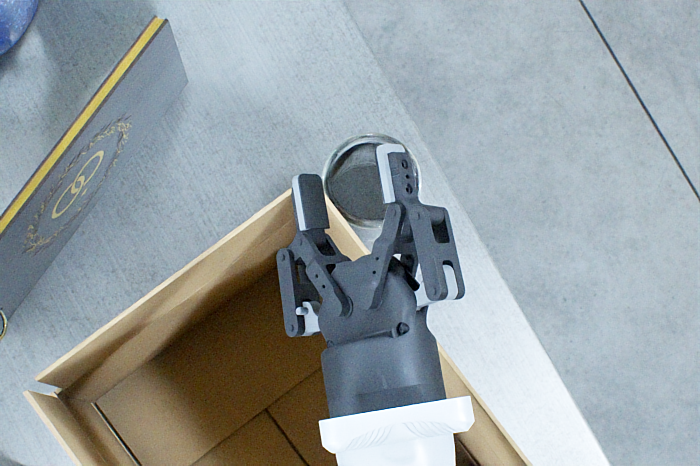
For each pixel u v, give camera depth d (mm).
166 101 1373
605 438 2258
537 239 2302
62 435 1035
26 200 1179
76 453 1038
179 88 1386
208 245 1379
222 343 1357
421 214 881
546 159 2322
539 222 2306
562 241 2303
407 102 2330
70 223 1341
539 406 1364
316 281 935
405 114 1404
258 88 1403
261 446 1348
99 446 1183
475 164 2318
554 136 2328
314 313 955
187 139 1394
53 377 1077
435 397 894
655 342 2282
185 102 1399
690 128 2335
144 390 1349
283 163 1393
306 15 1415
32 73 1400
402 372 884
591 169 2321
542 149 2324
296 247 954
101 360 1158
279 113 1400
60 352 1361
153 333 1218
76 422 1155
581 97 2338
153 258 1376
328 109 1402
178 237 1380
